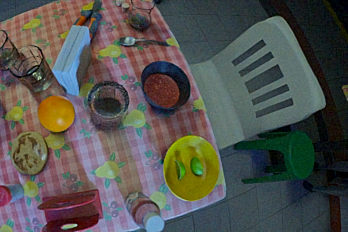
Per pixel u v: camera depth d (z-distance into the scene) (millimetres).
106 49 387
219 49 1086
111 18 392
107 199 367
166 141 363
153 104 332
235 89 586
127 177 366
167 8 1146
